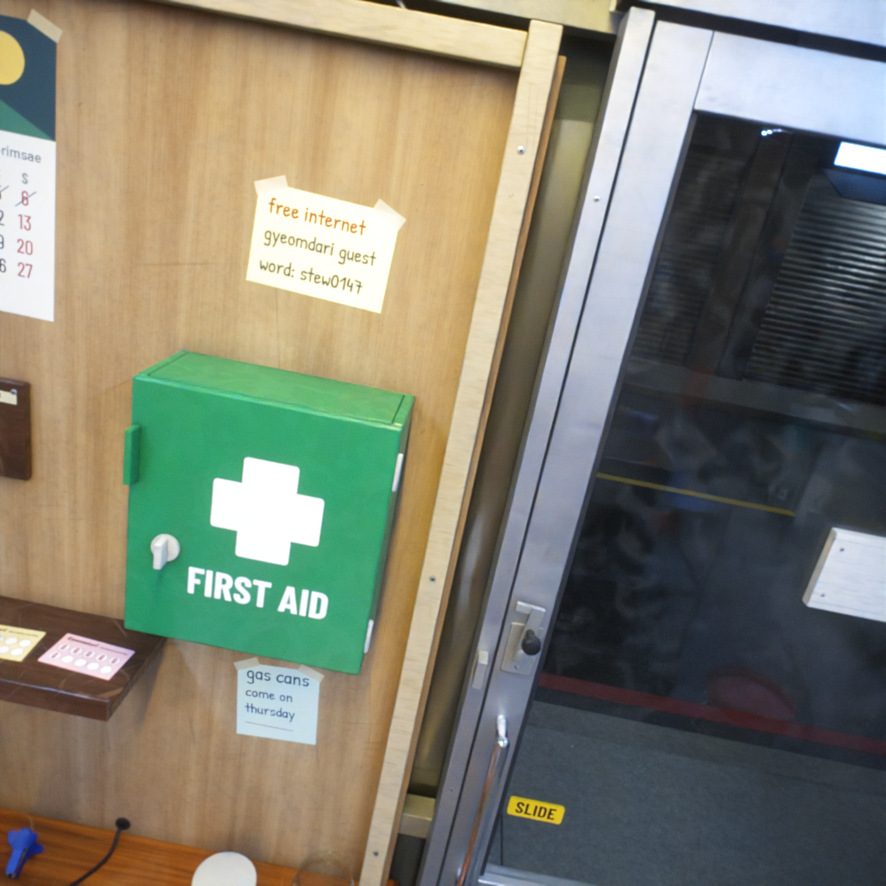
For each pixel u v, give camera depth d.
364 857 1.012
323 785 1.011
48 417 0.854
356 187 0.739
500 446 0.904
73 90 0.730
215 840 1.063
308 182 0.741
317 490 0.728
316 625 0.783
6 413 0.843
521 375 0.871
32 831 1.050
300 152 0.732
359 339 0.793
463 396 0.774
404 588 0.894
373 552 0.747
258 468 0.725
